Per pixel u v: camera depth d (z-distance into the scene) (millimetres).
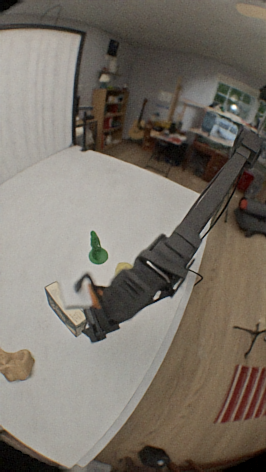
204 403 609
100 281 546
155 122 2647
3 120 543
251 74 1456
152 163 2813
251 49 686
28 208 692
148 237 726
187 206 942
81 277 158
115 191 903
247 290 1399
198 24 603
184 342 998
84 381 296
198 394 677
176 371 825
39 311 412
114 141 3060
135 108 2946
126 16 628
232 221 2140
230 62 1405
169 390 707
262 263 1700
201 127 2301
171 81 2243
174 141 1980
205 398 645
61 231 651
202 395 668
